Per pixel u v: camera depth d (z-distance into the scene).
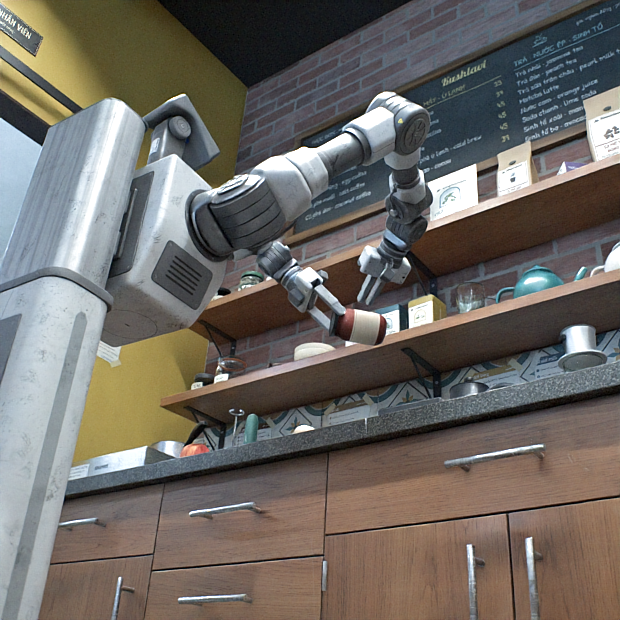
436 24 2.743
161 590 1.427
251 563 1.328
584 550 0.995
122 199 1.088
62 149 1.128
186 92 2.953
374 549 1.192
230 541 1.382
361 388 2.090
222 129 3.098
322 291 1.681
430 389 1.972
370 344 1.697
